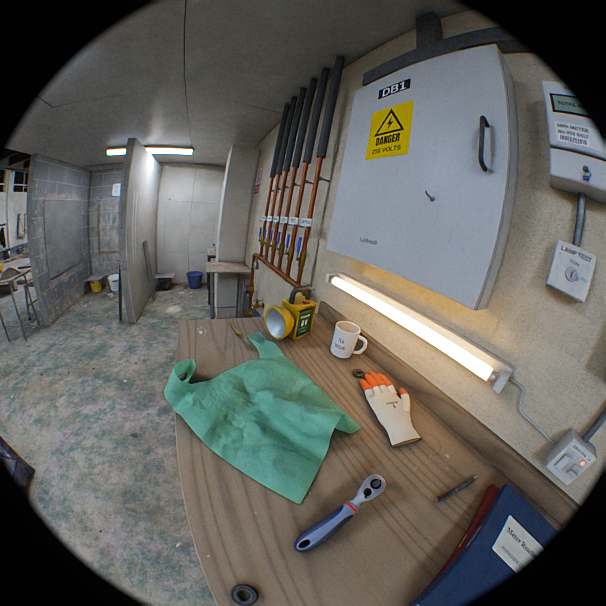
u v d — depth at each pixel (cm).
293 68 63.5
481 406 32.8
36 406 51.0
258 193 182.8
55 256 128.9
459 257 29.8
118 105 64.3
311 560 13.1
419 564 10.5
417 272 38.3
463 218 27.9
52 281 127.7
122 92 52.1
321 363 57.8
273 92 89.1
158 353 159.8
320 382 50.1
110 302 215.5
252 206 203.3
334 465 29.0
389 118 36.8
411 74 26.3
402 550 13.5
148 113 91.5
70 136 68.9
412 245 38.7
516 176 21.7
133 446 76.4
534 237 22.5
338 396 46.2
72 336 130.2
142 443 81.1
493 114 16.0
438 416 41.0
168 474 71.2
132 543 27.4
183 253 315.3
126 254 158.6
